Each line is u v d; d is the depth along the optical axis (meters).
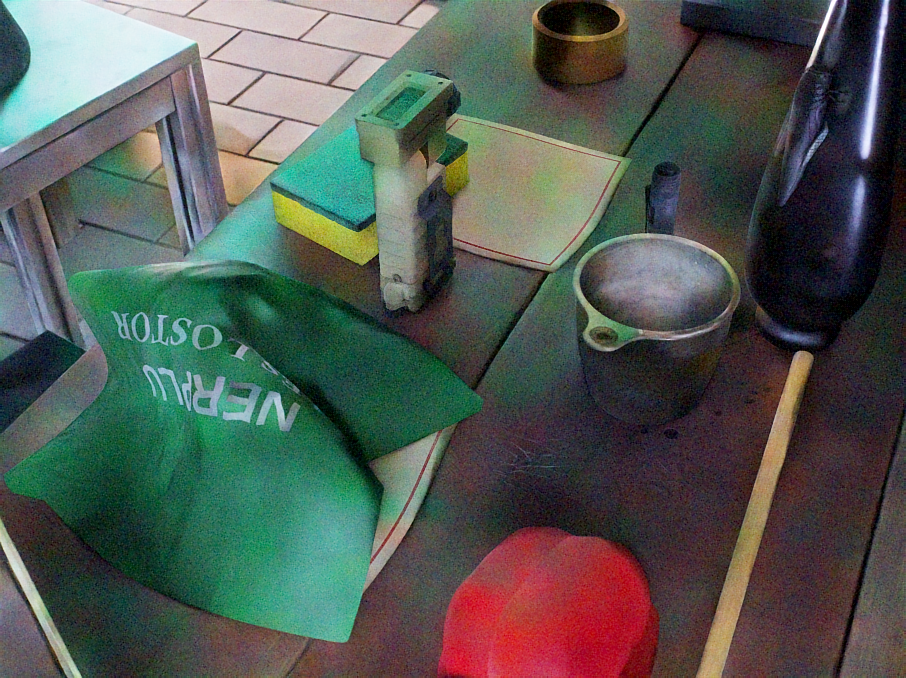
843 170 0.529
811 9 0.854
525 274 0.664
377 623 0.490
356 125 0.567
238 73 2.505
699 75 0.830
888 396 0.584
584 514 0.532
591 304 0.582
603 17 0.850
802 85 0.504
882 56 0.503
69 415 0.588
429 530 0.527
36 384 1.418
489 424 0.576
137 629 0.491
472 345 0.620
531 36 0.880
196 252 0.687
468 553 0.517
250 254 0.685
